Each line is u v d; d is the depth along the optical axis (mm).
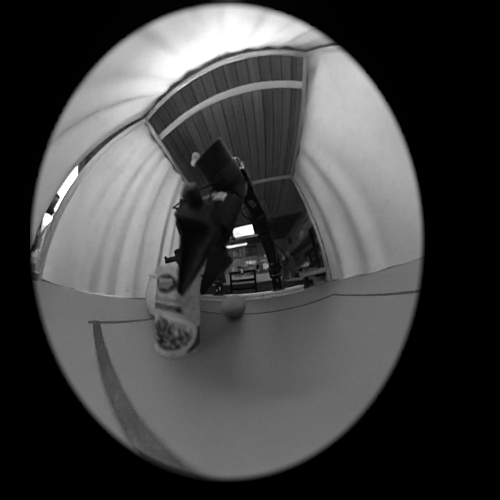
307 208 579
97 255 159
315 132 284
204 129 628
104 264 190
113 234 237
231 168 133
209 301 520
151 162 423
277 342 93
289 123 520
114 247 236
